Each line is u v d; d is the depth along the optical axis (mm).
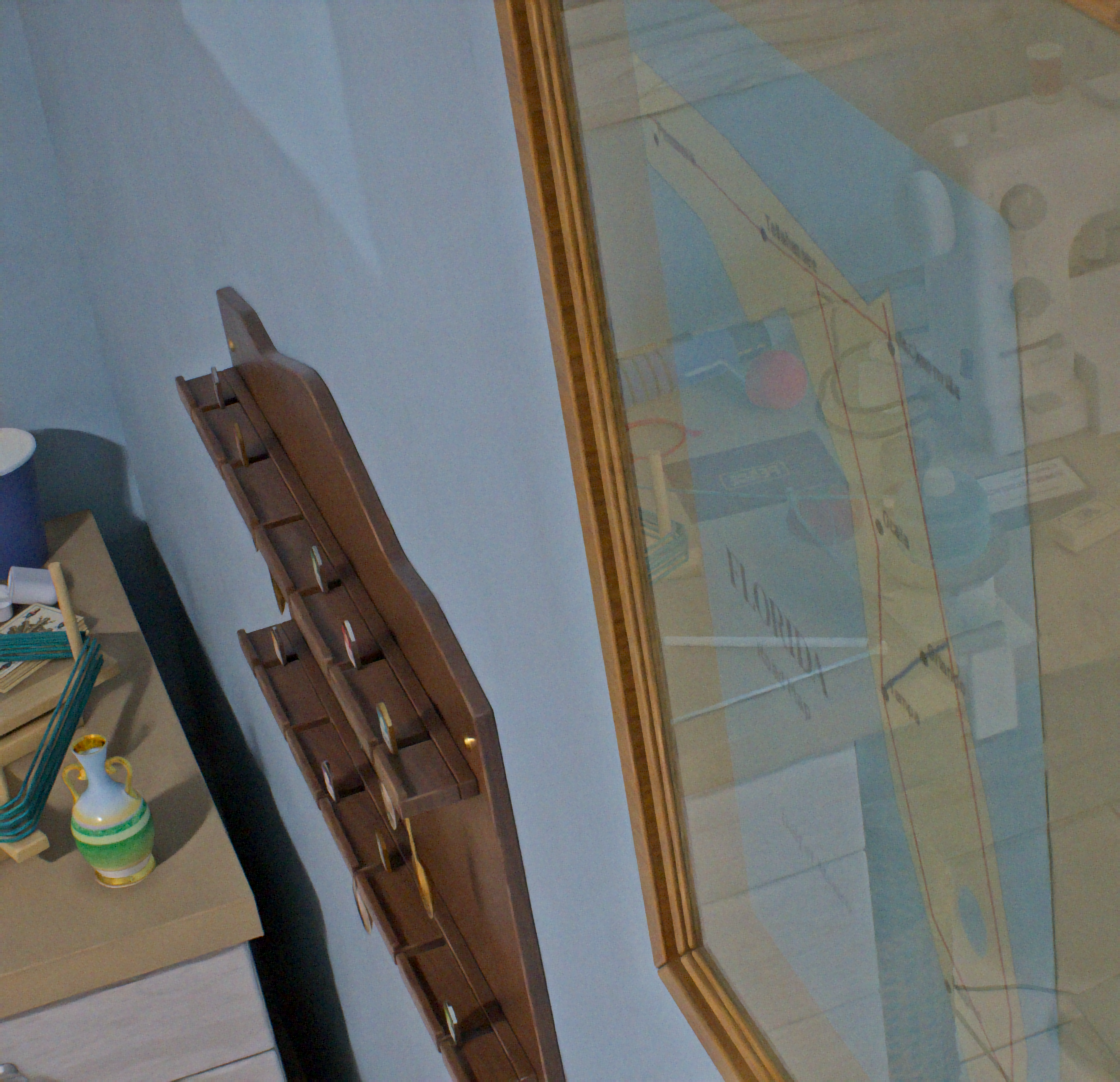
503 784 1083
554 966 1108
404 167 923
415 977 1243
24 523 2336
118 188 1876
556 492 847
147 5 1446
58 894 1952
